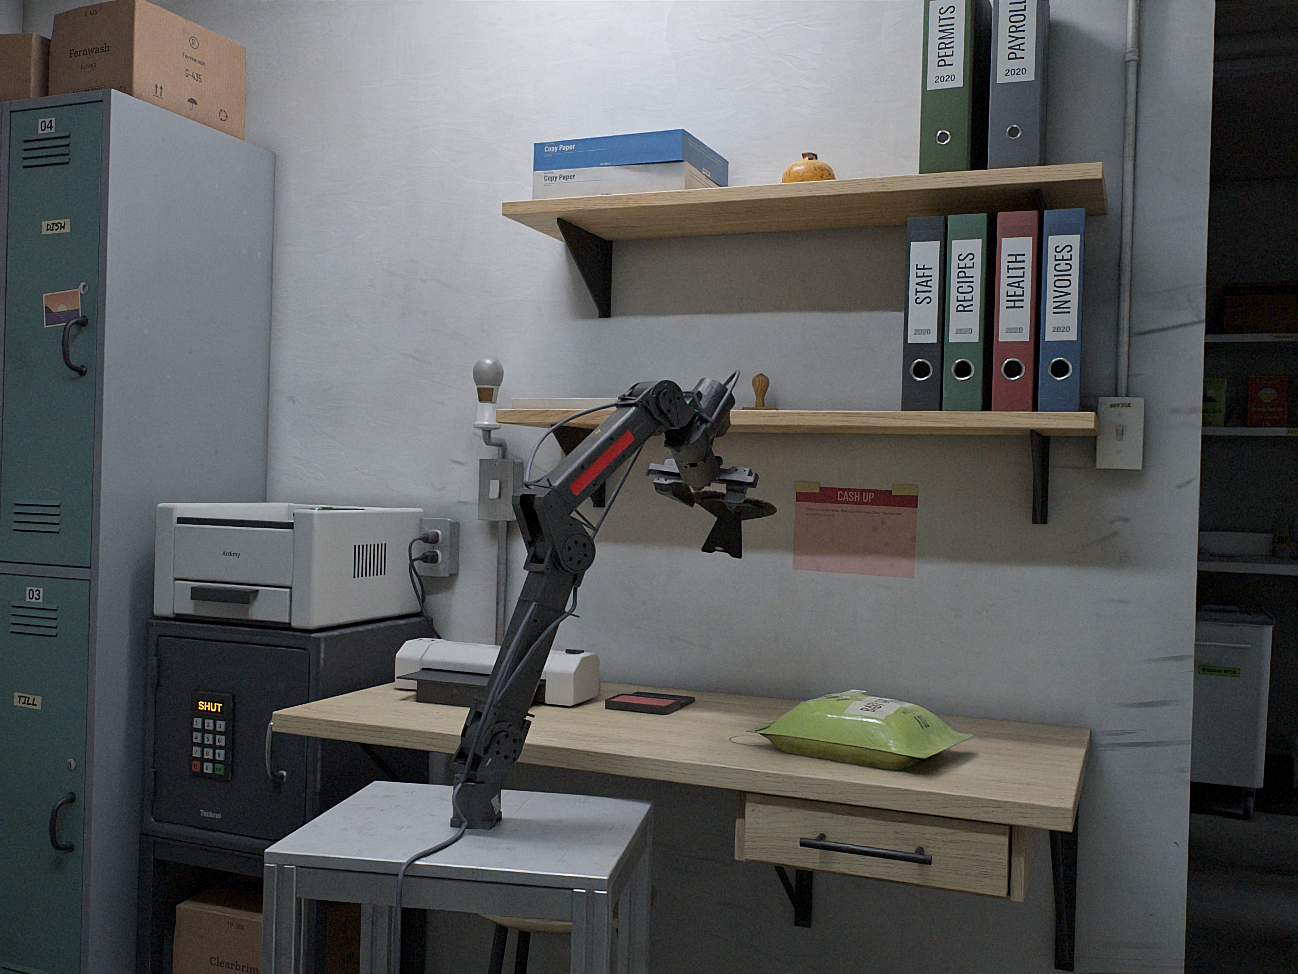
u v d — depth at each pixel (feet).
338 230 8.418
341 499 8.398
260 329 8.519
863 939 7.039
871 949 7.022
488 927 7.954
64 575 7.363
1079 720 6.608
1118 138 6.549
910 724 5.554
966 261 6.036
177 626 7.372
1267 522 16.264
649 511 7.547
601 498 7.651
